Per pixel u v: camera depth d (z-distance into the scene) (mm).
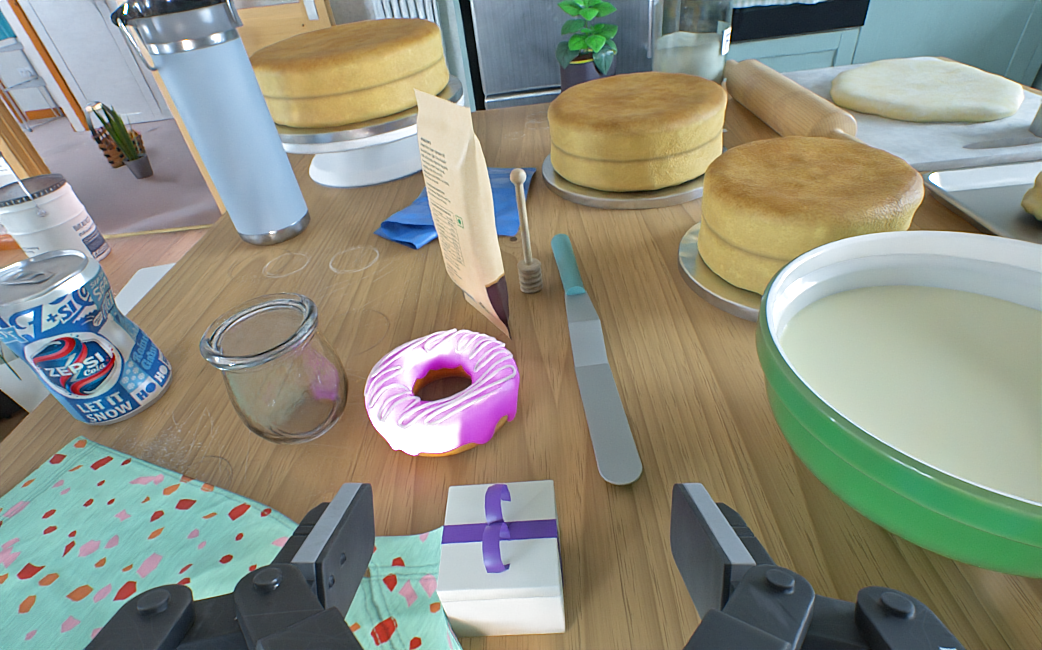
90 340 356
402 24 701
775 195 377
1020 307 289
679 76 628
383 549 287
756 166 422
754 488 294
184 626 96
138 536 310
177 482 338
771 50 1788
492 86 1806
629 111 563
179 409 400
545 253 517
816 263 302
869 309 302
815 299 311
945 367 262
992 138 577
